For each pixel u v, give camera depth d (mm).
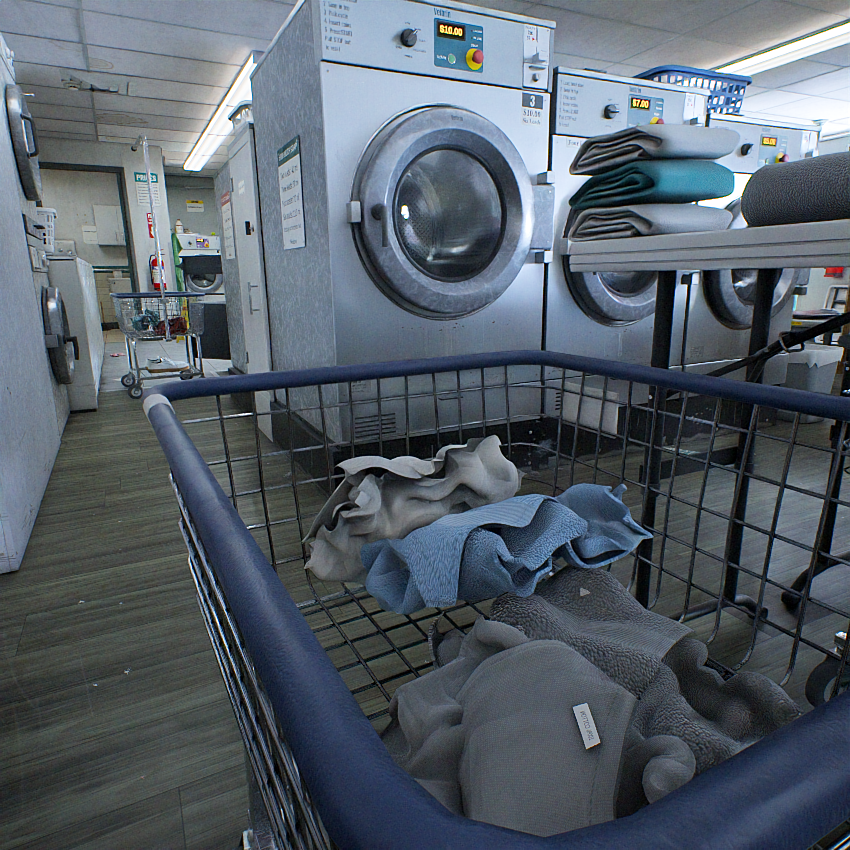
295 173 2122
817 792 137
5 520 1669
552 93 2143
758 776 138
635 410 2670
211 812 934
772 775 138
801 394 558
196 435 3131
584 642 529
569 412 846
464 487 759
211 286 9277
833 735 150
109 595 1571
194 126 6475
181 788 978
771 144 2642
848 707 160
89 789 982
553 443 2502
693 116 2420
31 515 2005
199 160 7915
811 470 2451
